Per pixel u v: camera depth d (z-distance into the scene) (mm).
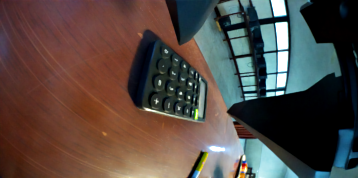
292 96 52
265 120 53
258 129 52
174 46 147
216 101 254
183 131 149
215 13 3230
